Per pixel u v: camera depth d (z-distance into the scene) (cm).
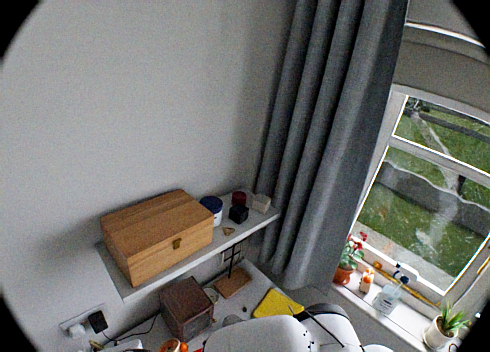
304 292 120.5
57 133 43.8
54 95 40.5
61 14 35.1
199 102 64.7
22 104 37.1
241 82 71.9
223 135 76.5
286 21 73.1
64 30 36.8
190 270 97.0
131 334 82.4
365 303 94.5
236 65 67.7
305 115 75.2
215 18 56.5
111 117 50.2
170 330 85.6
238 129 80.1
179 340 79.0
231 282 109.5
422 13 57.9
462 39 54.9
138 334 82.8
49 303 56.9
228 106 72.6
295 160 83.6
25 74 35.4
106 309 73.1
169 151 64.9
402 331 83.8
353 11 56.1
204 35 56.7
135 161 59.0
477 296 73.0
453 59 60.4
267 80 79.4
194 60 58.0
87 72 42.9
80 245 57.5
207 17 54.9
